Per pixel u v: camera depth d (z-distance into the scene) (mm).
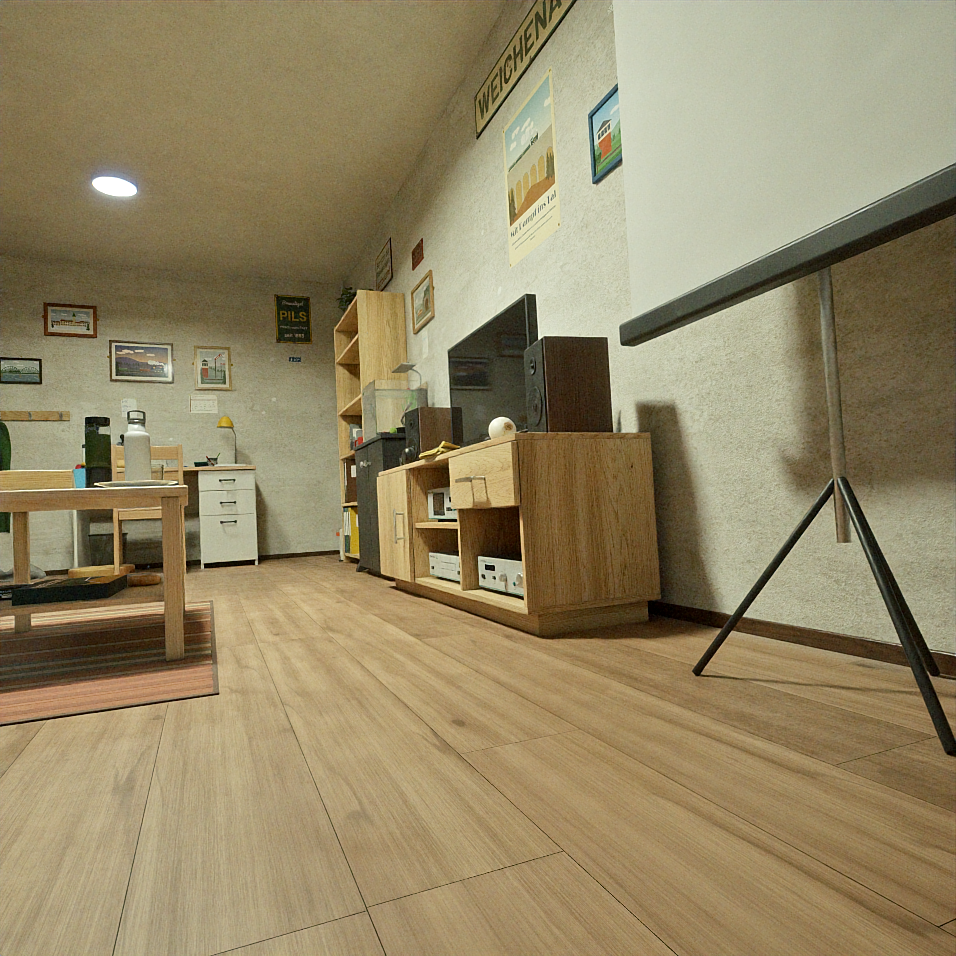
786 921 498
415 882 576
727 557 1604
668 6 1356
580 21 2140
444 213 3374
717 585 1639
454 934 502
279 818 712
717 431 1623
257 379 5420
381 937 503
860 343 1263
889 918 495
